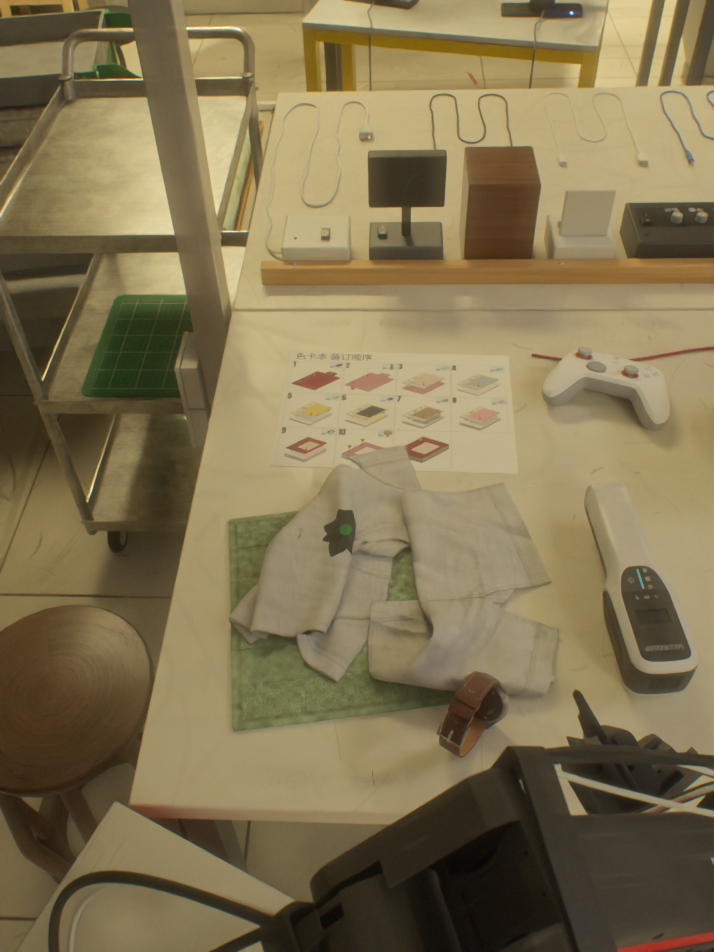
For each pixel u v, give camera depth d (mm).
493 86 3448
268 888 691
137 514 1830
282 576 914
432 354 1185
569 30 2110
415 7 2247
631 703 826
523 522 978
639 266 1260
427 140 1604
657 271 1263
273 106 3348
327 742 810
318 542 944
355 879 393
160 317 1743
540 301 1259
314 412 1115
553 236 1286
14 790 1106
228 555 963
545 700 831
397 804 768
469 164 1243
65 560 1904
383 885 380
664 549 948
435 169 1215
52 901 690
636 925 365
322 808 768
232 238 1916
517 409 1107
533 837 360
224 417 1115
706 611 893
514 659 851
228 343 1218
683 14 3057
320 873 397
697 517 977
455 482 1025
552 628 882
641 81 3229
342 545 931
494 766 390
